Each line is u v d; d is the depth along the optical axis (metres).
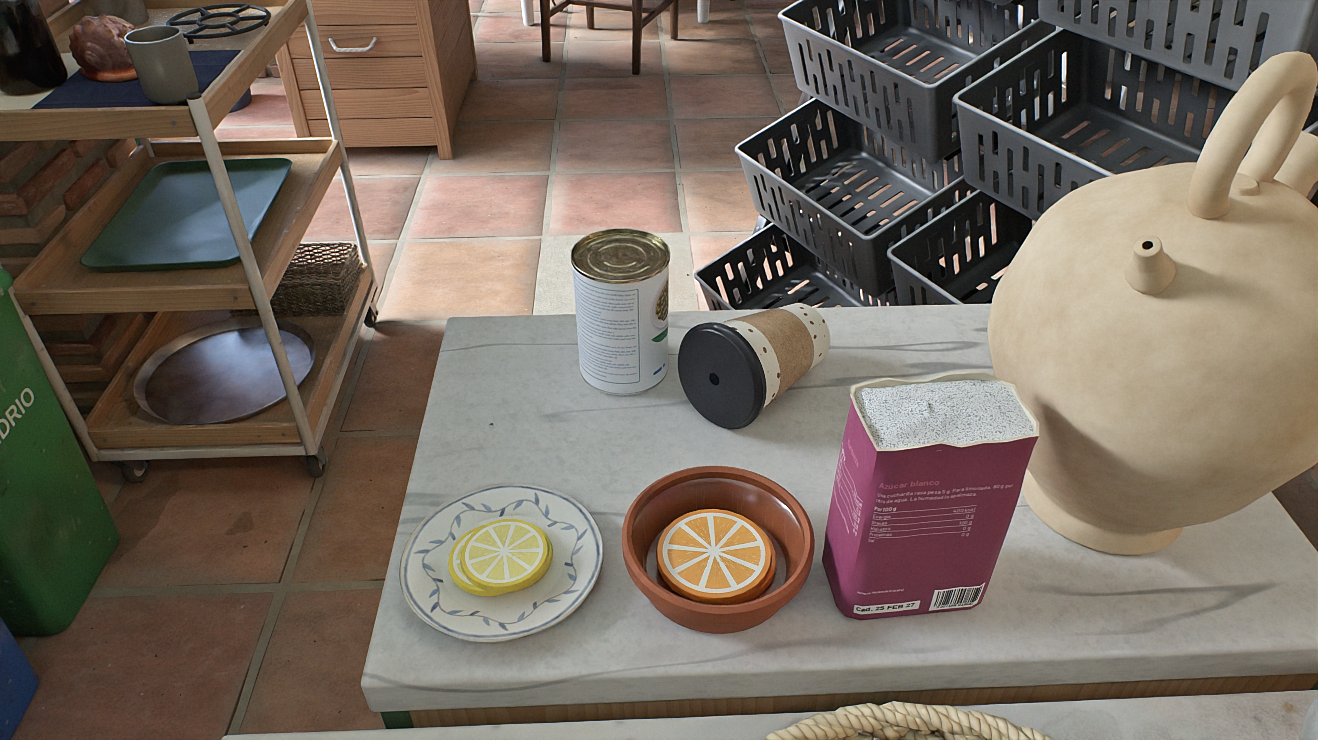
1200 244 0.466
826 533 0.575
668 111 3.392
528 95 3.508
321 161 1.991
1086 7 1.262
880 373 0.750
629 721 0.531
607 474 0.660
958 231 1.556
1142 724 0.529
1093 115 1.500
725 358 0.662
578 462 0.669
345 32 2.799
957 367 0.757
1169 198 0.488
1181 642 0.549
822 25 1.739
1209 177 0.450
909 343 0.782
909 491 0.489
